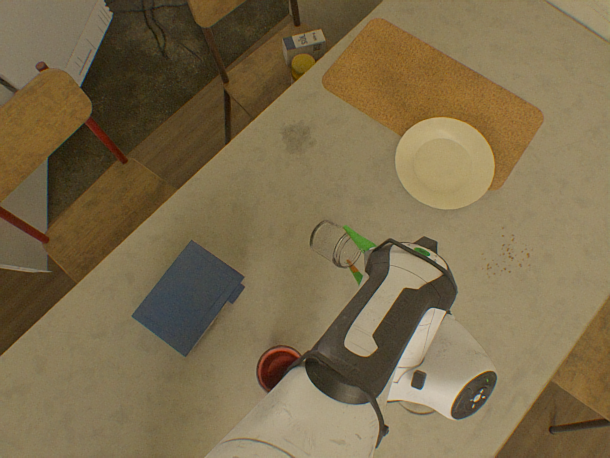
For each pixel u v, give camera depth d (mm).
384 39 1130
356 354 356
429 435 863
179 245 973
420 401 517
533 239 981
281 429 316
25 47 1585
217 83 1956
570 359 1186
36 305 1669
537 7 1168
